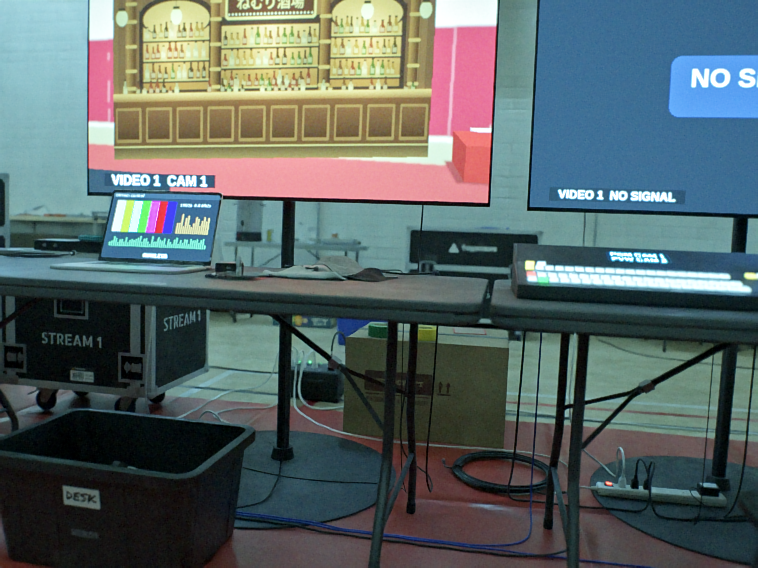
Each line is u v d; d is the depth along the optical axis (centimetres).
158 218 191.2
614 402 340.5
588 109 209.9
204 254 186.3
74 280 136.4
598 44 207.3
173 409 296.0
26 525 153.7
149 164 223.4
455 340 269.7
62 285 136.6
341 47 206.8
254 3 211.1
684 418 313.2
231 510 172.4
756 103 197.5
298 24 208.9
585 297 129.2
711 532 186.4
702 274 139.7
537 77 212.9
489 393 258.9
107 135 225.6
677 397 356.0
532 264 150.2
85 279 138.6
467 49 199.3
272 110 213.1
